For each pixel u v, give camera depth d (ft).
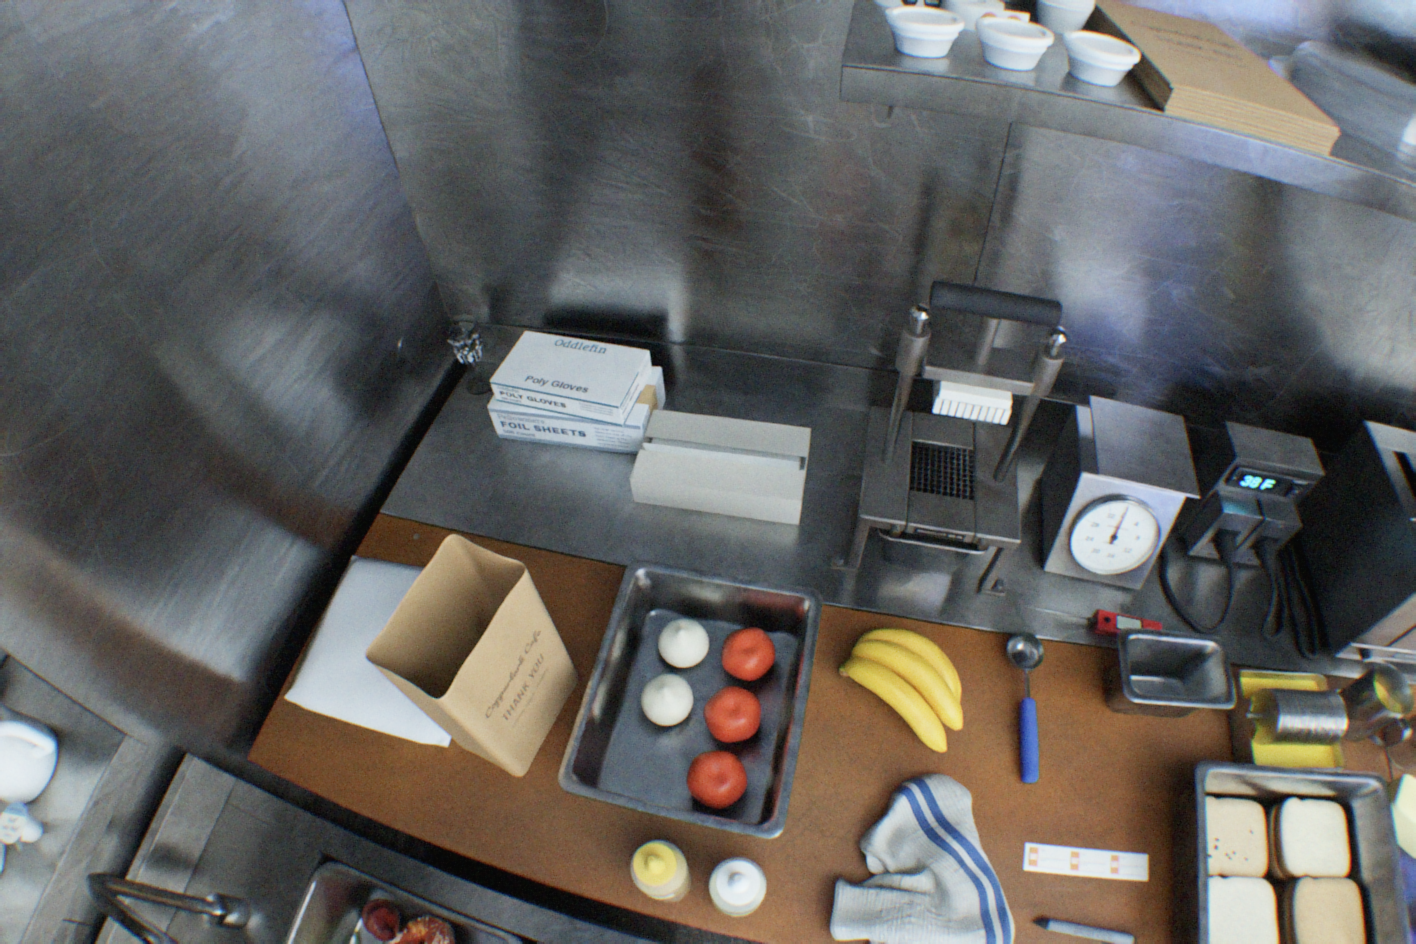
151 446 2.278
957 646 2.986
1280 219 2.293
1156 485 2.608
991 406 2.515
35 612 1.822
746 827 2.284
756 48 2.540
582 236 3.540
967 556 3.283
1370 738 2.247
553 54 2.764
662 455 3.602
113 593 2.157
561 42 2.710
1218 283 2.639
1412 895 1.829
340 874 2.538
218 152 2.304
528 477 3.835
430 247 3.857
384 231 3.474
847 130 2.717
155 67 1.906
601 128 3.013
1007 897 2.260
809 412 3.984
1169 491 2.587
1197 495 2.551
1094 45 1.494
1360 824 1.970
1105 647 2.889
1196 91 1.333
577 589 3.354
